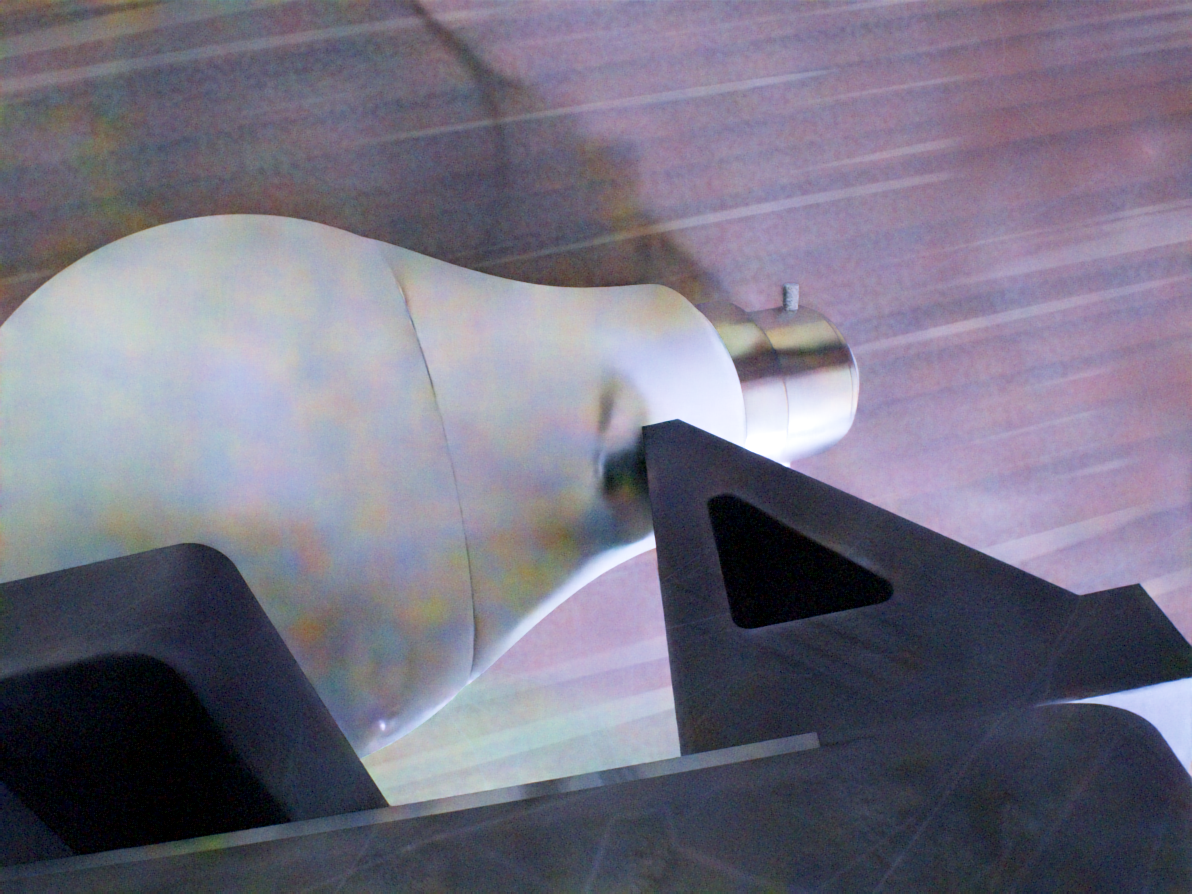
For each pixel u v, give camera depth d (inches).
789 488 2.89
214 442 2.47
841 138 5.34
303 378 2.62
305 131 4.92
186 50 4.87
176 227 3.00
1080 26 5.64
